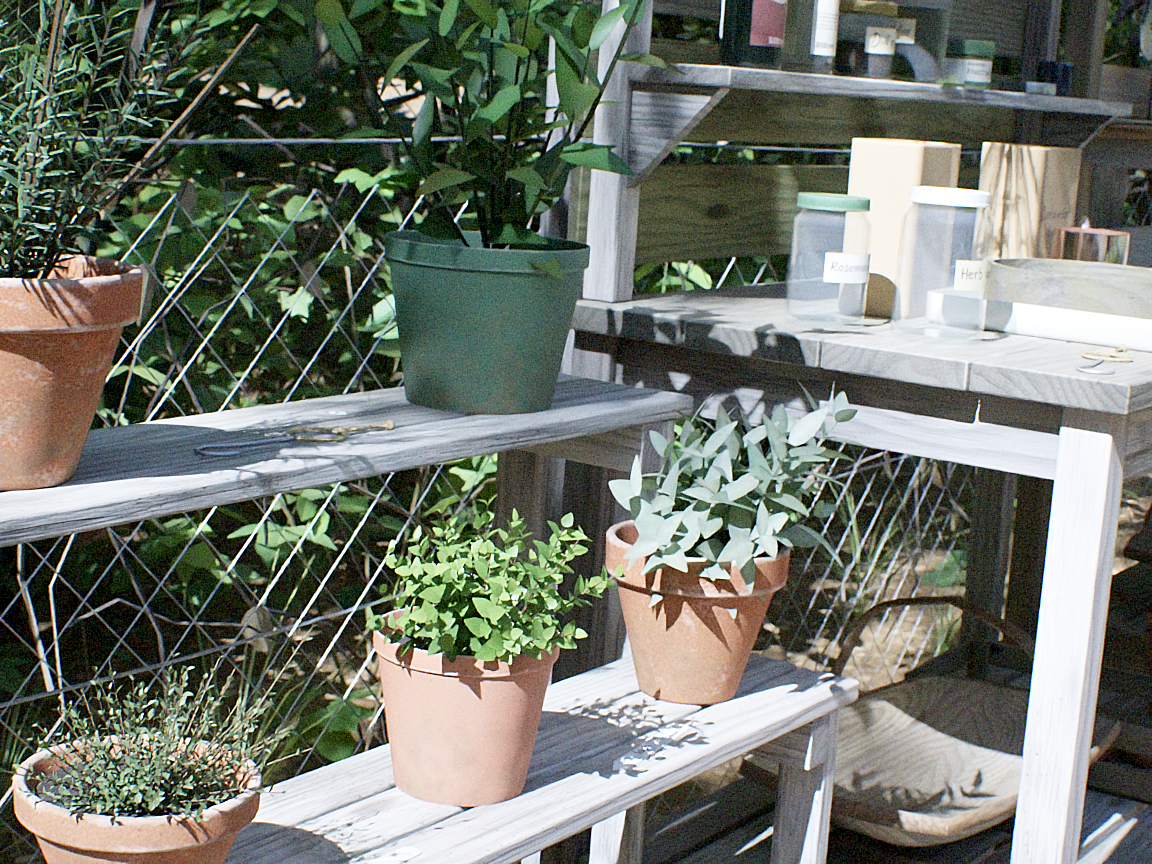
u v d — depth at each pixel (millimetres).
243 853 1215
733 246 2106
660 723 1523
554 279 1549
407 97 4034
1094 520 1606
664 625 1542
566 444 1721
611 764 1420
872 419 1725
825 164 4277
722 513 1525
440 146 3566
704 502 1494
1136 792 2210
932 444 1694
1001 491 2750
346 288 5020
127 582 3085
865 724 2160
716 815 2096
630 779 1392
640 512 1486
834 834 2015
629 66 1820
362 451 1382
